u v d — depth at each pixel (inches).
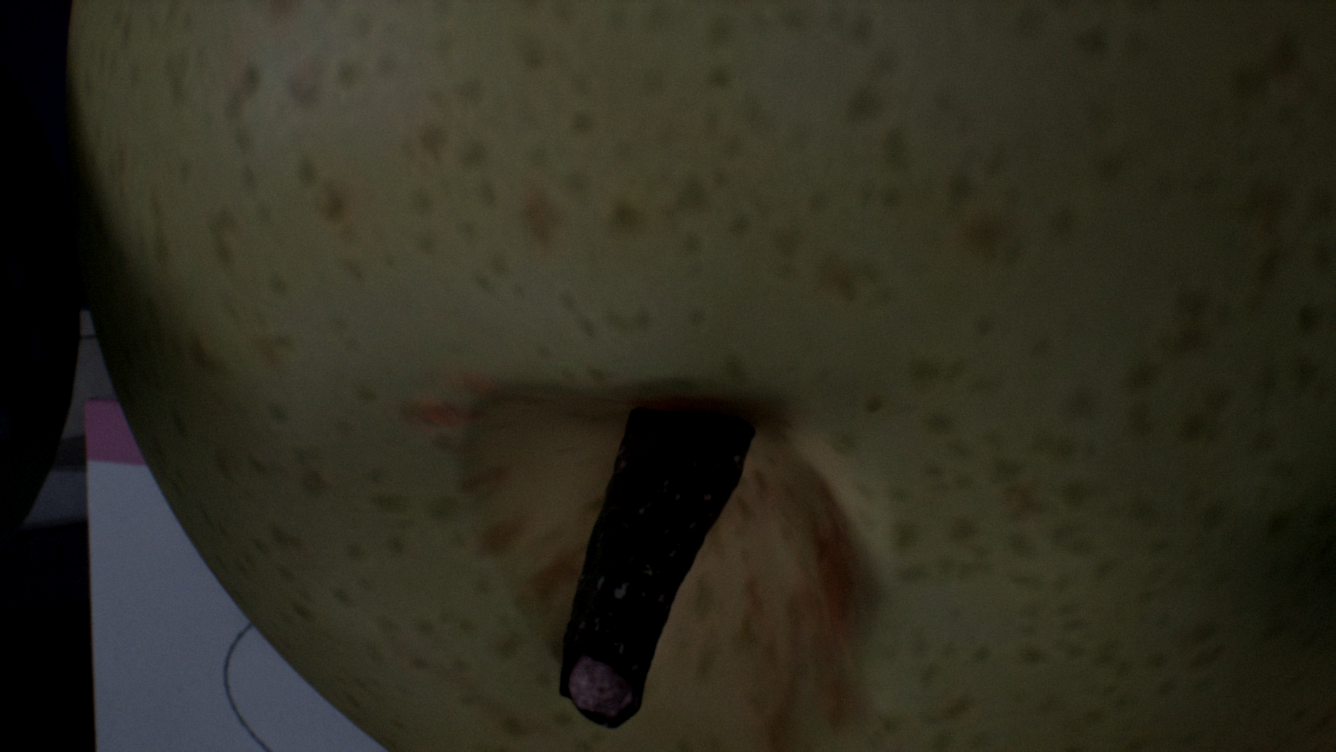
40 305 4.57
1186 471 3.33
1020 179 3.12
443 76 3.21
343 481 3.66
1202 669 3.59
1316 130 3.26
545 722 3.88
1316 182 3.27
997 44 3.10
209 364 3.65
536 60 3.15
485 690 3.84
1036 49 3.11
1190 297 3.22
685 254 3.15
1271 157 3.23
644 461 3.49
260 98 3.41
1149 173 3.16
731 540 3.86
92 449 20.44
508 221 3.21
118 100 3.76
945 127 3.10
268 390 3.59
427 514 3.69
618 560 3.29
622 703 3.20
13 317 4.48
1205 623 3.52
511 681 3.82
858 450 3.33
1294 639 3.64
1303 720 3.88
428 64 3.22
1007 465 3.30
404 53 3.24
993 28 3.10
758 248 3.13
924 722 3.51
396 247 3.32
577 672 3.16
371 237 3.34
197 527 4.04
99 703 20.65
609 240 3.16
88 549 39.77
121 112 3.75
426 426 3.56
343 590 3.80
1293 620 3.61
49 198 4.56
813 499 3.65
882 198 3.10
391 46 3.26
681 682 3.83
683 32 3.10
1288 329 3.30
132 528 20.23
